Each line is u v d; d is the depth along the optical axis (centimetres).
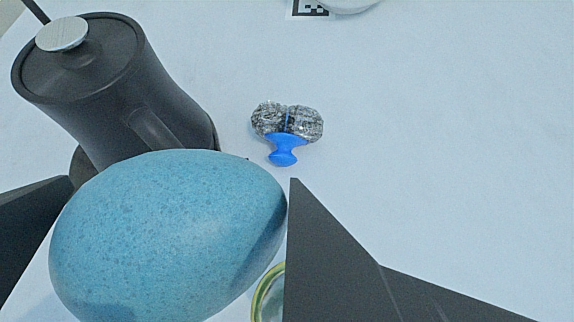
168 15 57.8
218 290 7.4
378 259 33.2
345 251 5.3
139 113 24.1
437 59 47.6
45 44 21.6
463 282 31.5
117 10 59.6
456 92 44.1
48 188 8.5
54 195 8.7
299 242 5.6
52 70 23.5
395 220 35.2
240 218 7.4
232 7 57.8
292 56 50.0
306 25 53.8
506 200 35.6
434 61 47.5
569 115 40.9
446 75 45.8
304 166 39.5
